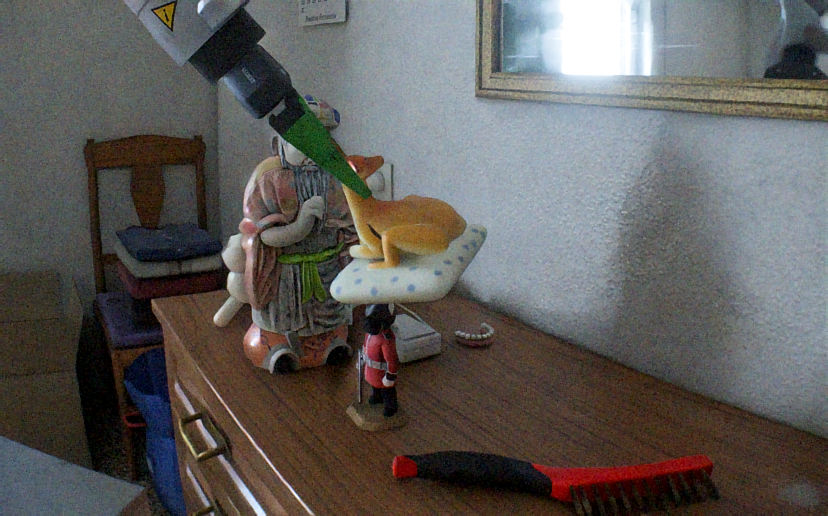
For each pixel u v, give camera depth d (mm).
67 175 1923
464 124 1076
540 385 734
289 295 773
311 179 780
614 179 817
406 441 613
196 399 844
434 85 1146
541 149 928
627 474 494
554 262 904
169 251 1667
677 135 737
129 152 2004
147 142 2036
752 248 649
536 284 933
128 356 1579
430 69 1156
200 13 434
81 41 1941
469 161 1066
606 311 821
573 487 492
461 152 1083
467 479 525
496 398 705
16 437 1448
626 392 701
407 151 1218
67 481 636
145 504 648
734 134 673
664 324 742
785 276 612
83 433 1556
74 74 1932
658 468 497
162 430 1370
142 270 1630
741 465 518
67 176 1923
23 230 1842
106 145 1963
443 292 477
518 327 920
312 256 777
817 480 470
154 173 2046
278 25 1736
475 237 543
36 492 601
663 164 754
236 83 472
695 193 715
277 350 766
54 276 1872
